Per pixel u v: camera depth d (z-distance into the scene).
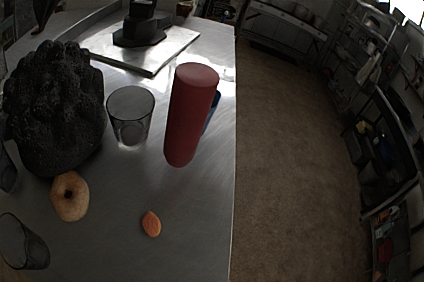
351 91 2.646
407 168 1.007
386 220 1.126
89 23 0.644
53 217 0.238
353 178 1.803
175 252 0.279
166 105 0.471
